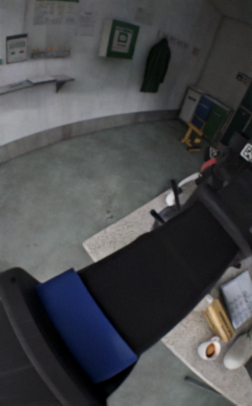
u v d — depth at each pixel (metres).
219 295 0.490
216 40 1.877
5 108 1.207
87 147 2.039
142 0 0.918
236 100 2.368
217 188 0.361
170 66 2.074
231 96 2.404
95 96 1.833
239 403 0.184
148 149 2.274
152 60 1.730
